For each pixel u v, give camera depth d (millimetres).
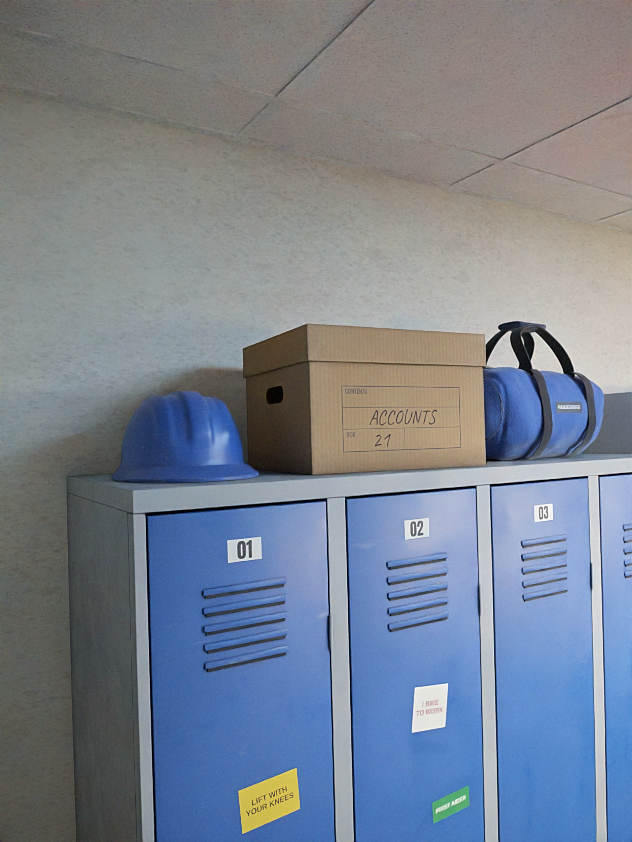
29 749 1151
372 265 1577
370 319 1569
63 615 1189
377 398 1087
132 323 1272
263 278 1423
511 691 1144
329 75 1158
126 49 1061
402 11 983
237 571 882
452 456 1151
